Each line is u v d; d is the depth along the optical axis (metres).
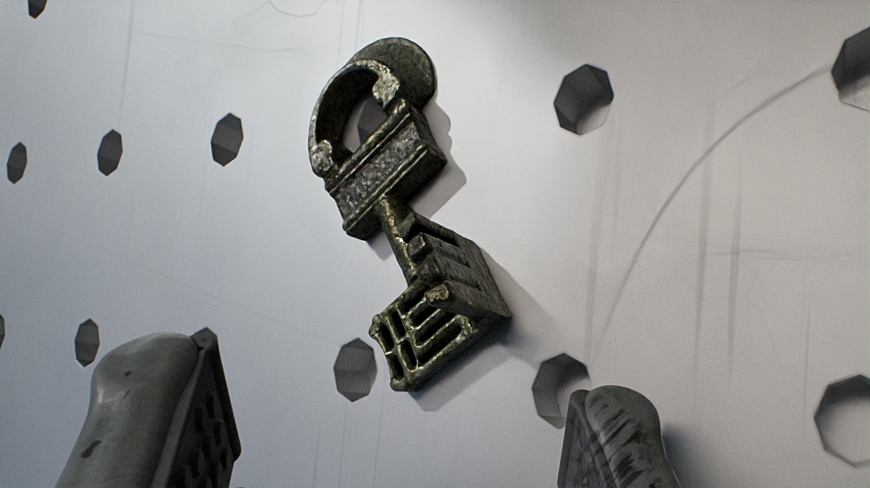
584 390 0.102
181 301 0.178
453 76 0.145
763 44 0.115
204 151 0.179
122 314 0.189
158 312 0.182
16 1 0.231
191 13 0.187
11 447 0.207
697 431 0.114
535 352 0.130
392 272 0.147
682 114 0.121
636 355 0.120
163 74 0.190
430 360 0.134
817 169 0.110
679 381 0.117
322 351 0.154
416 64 0.147
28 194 0.216
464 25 0.145
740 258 0.114
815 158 0.110
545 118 0.133
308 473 0.153
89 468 0.067
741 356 0.112
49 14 0.221
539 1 0.137
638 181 0.123
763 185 0.113
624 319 0.122
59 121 0.212
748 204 0.114
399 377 0.137
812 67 0.111
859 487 0.103
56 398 0.199
